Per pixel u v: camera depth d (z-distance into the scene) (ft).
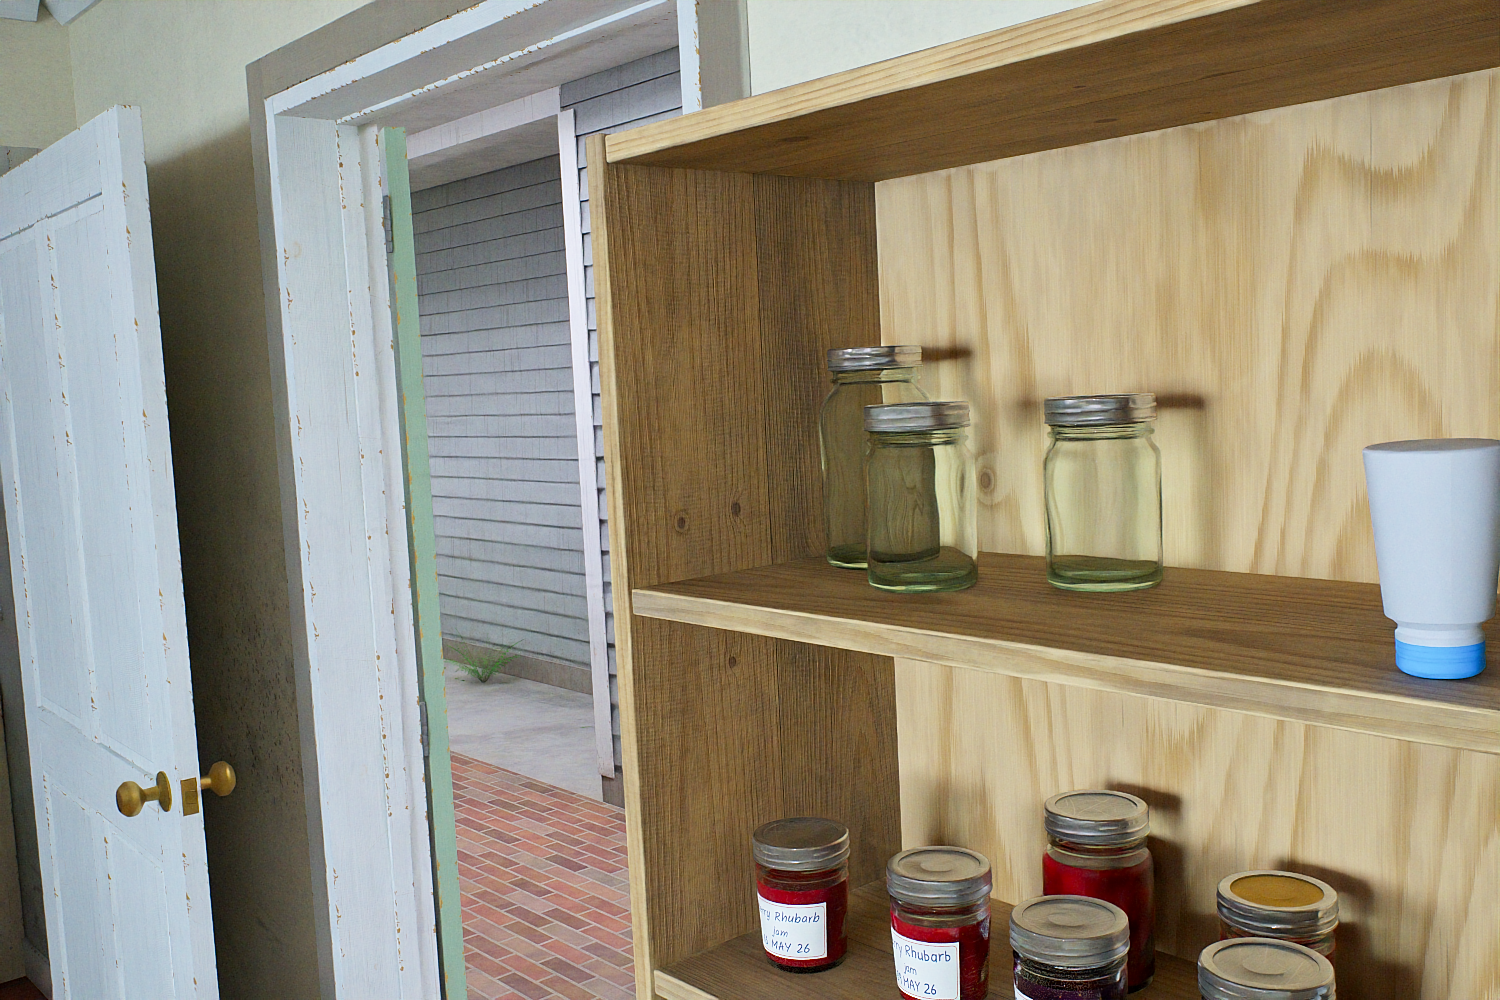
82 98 9.427
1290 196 3.085
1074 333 3.545
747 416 3.715
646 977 3.572
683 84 4.675
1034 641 2.590
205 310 8.153
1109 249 3.444
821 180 3.865
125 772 7.615
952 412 3.154
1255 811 3.296
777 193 3.758
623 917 13.625
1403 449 2.113
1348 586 3.001
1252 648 2.437
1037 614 2.858
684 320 3.563
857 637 2.895
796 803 3.886
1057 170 3.535
